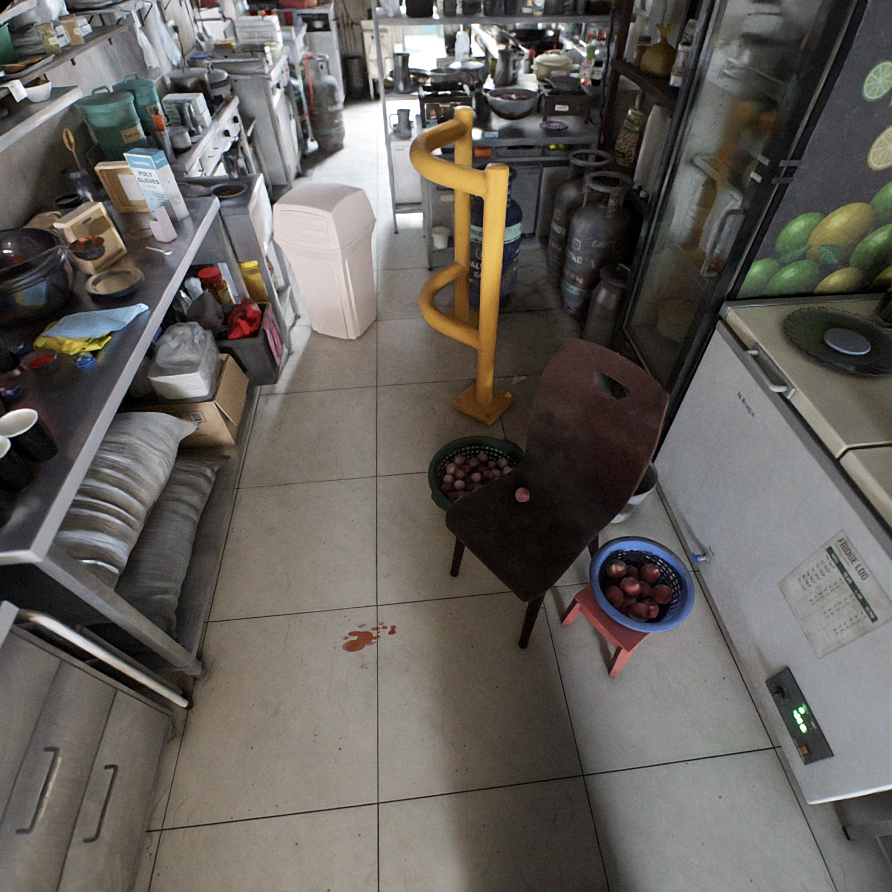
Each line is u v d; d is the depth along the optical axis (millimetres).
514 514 1505
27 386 1229
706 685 1565
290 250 2426
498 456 2037
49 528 975
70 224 1472
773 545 1350
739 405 1447
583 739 1467
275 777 1402
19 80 1421
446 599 1761
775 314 1416
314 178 4353
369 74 5869
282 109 3821
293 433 2295
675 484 1870
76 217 1488
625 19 2497
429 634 1678
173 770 1412
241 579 1810
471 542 1454
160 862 1274
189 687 1562
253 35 3806
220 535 1792
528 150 2893
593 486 1478
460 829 1324
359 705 1530
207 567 1703
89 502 1372
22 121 1409
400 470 2150
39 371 1243
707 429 1625
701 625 1695
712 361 1563
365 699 1541
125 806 1172
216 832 1318
